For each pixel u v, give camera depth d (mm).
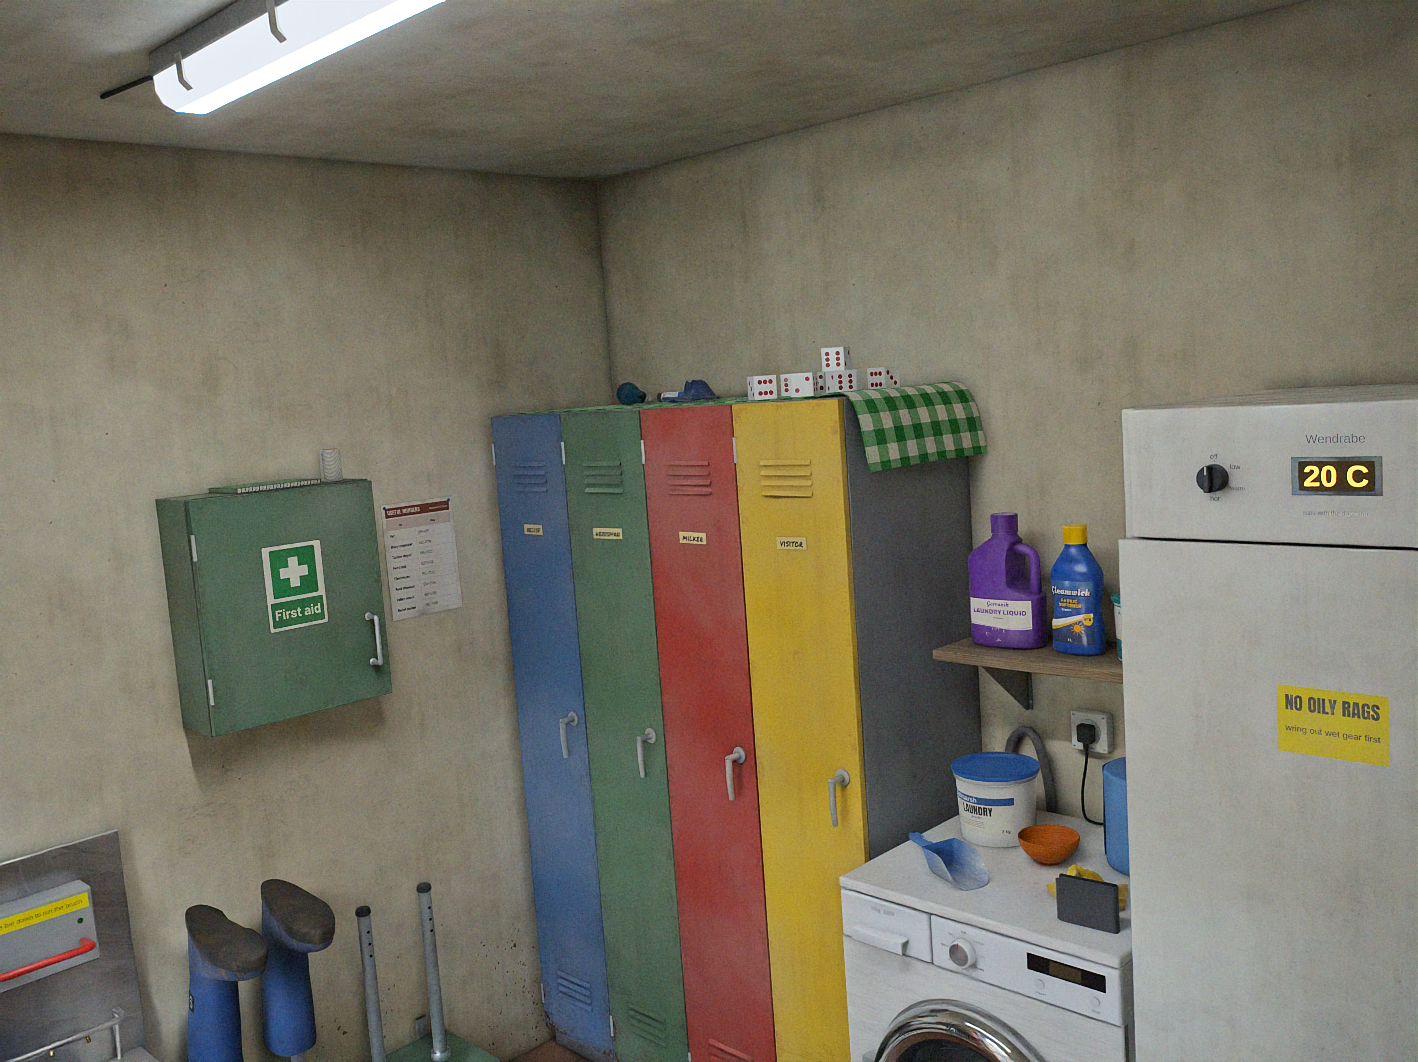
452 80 2369
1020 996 2236
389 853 3214
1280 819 1863
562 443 3161
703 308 3396
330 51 1797
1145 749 2001
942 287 2857
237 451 2897
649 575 2998
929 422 2687
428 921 3120
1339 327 2277
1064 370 2671
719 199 3303
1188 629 1925
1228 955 1949
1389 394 1851
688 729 2974
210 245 2838
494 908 3454
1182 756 1959
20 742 2588
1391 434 1688
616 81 2467
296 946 2712
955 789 2868
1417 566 1687
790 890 2804
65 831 2656
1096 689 2717
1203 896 1965
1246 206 2363
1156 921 2027
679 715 2990
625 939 3253
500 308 3407
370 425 3138
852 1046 2542
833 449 2551
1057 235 2641
